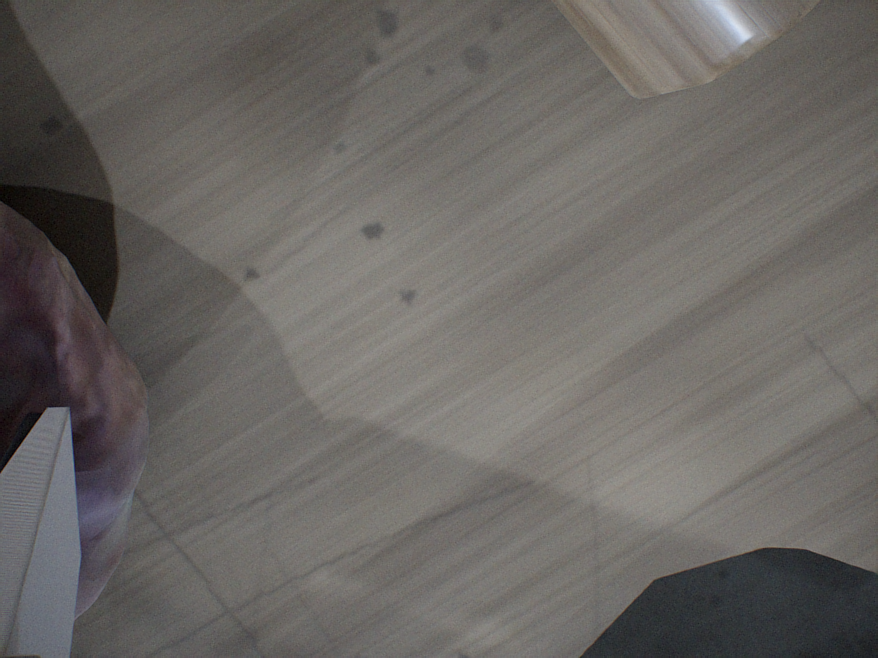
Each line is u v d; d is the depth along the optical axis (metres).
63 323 0.229
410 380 0.264
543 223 0.257
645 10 0.222
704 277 0.261
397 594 0.277
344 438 0.267
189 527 0.271
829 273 0.262
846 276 0.262
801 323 0.264
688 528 0.275
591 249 0.259
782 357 0.266
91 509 0.232
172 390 0.263
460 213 0.256
